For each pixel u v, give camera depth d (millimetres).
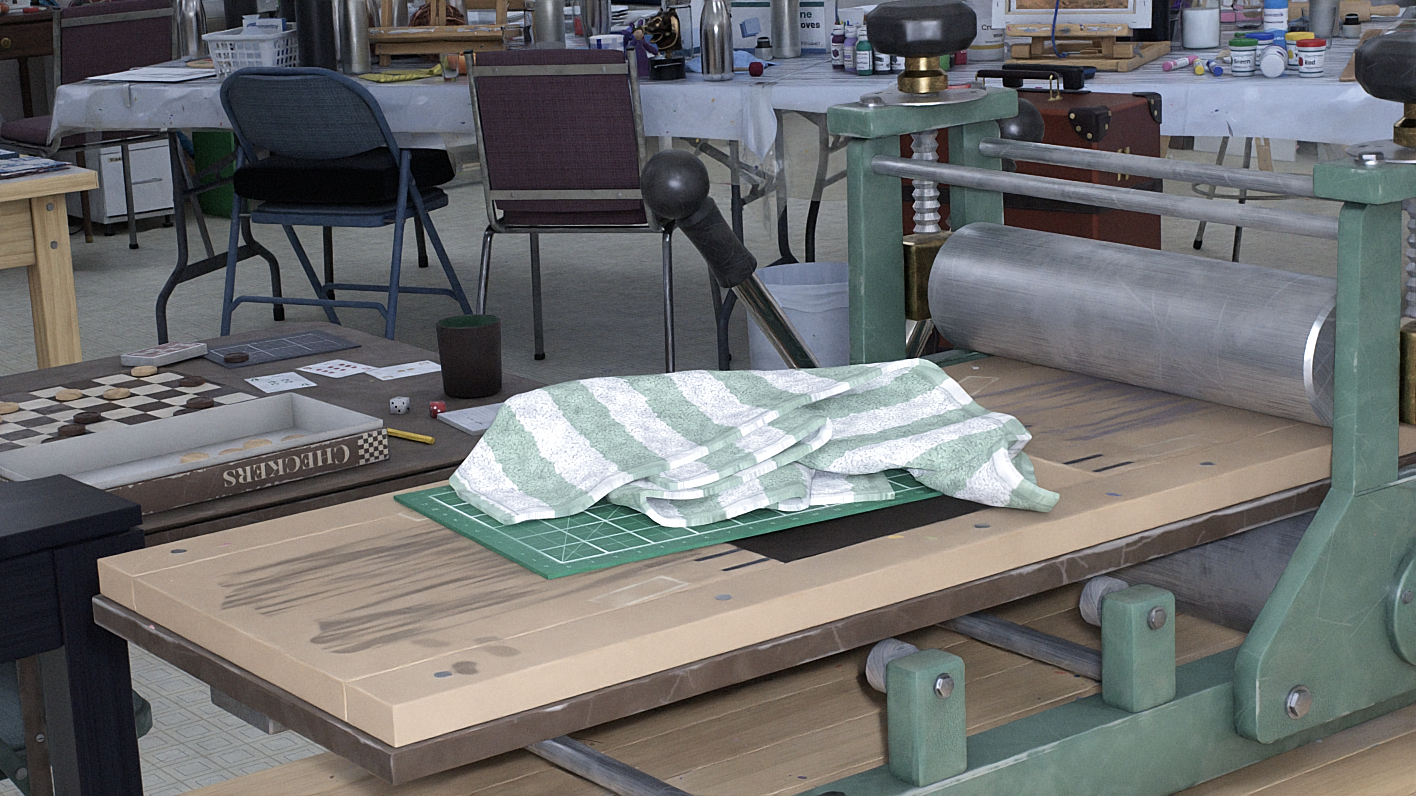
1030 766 1277
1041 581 1314
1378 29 6298
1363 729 1453
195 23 6901
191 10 6894
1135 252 1538
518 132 5969
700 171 1646
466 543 1327
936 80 1657
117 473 2819
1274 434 1459
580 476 1382
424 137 9482
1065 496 1359
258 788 1445
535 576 1268
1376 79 1340
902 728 1237
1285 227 1385
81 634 1962
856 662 1598
